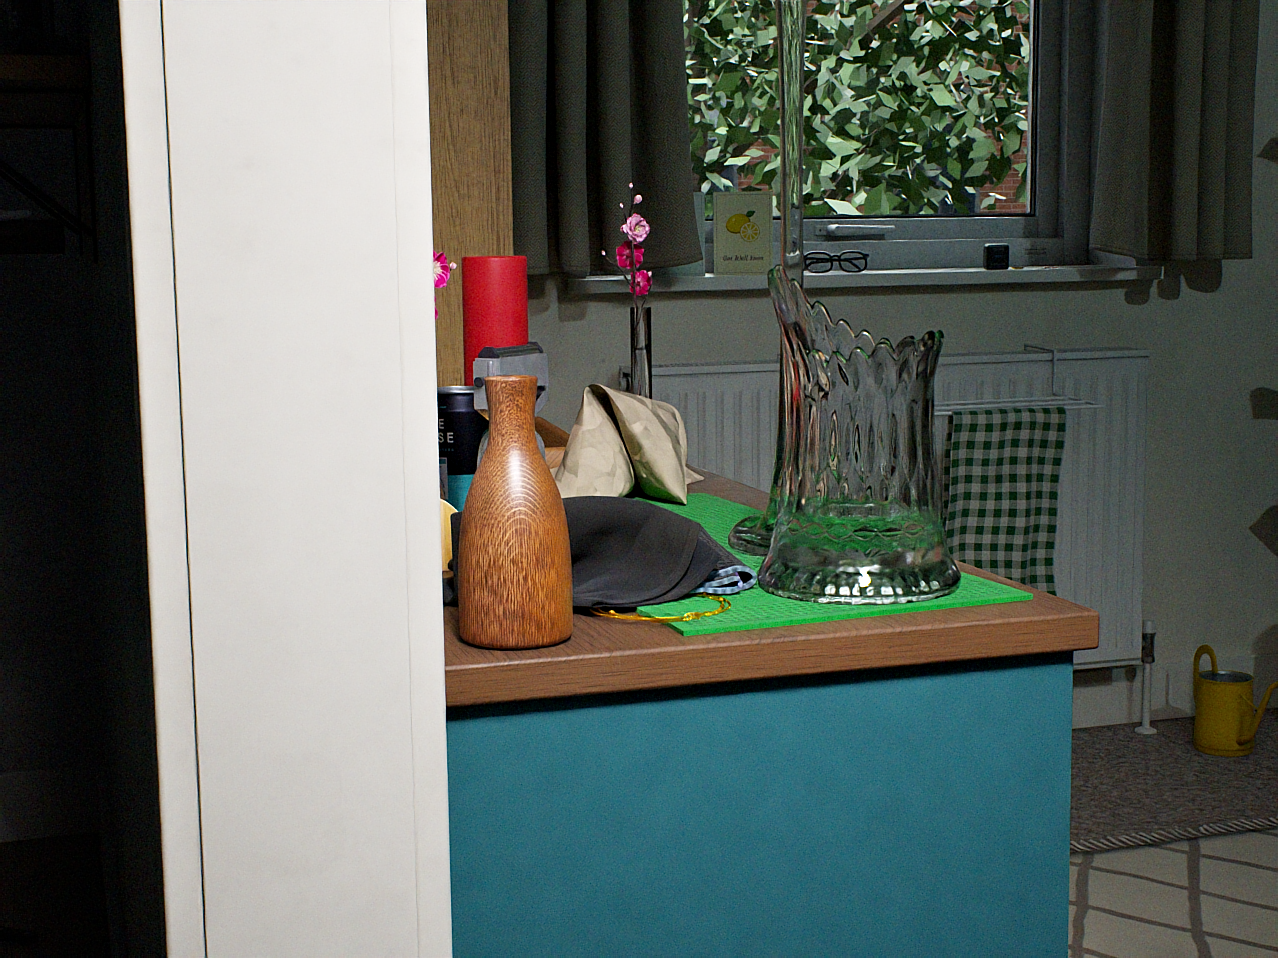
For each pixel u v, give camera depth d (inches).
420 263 34.22
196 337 32.98
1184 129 132.92
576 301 128.48
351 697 34.68
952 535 125.78
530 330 127.75
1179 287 142.90
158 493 33.32
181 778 34.11
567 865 41.35
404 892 35.49
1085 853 115.45
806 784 42.89
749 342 132.74
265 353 33.38
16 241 68.74
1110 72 133.39
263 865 34.58
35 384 118.38
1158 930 102.96
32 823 121.28
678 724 41.72
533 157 120.30
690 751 41.90
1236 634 148.59
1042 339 139.87
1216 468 146.02
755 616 43.47
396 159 33.86
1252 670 148.79
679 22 121.38
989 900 44.78
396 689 34.92
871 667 42.59
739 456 128.25
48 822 121.58
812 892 43.30
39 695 120.94
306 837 34.76
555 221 125.51
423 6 33.65
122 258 53.44
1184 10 132.13
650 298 130.06
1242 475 146.83
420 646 35.16
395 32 33.55
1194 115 132.73
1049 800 44.94
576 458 60.08
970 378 132.69
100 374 81.92
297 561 34.04
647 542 46.03
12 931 104.12
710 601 45.26
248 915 34.62
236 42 32.54
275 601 34.01
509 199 78.97
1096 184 135.33
